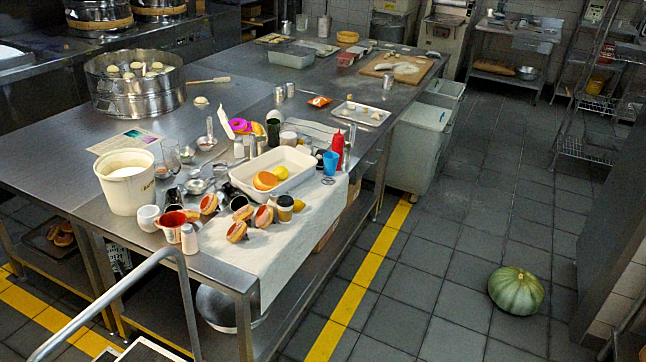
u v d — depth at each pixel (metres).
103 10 3.397
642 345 1.913
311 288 2.113
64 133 2.093
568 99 5.282
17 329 2.042
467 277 2.552
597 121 4.746
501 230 2.958
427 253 2.710
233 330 1.755
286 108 2.515
